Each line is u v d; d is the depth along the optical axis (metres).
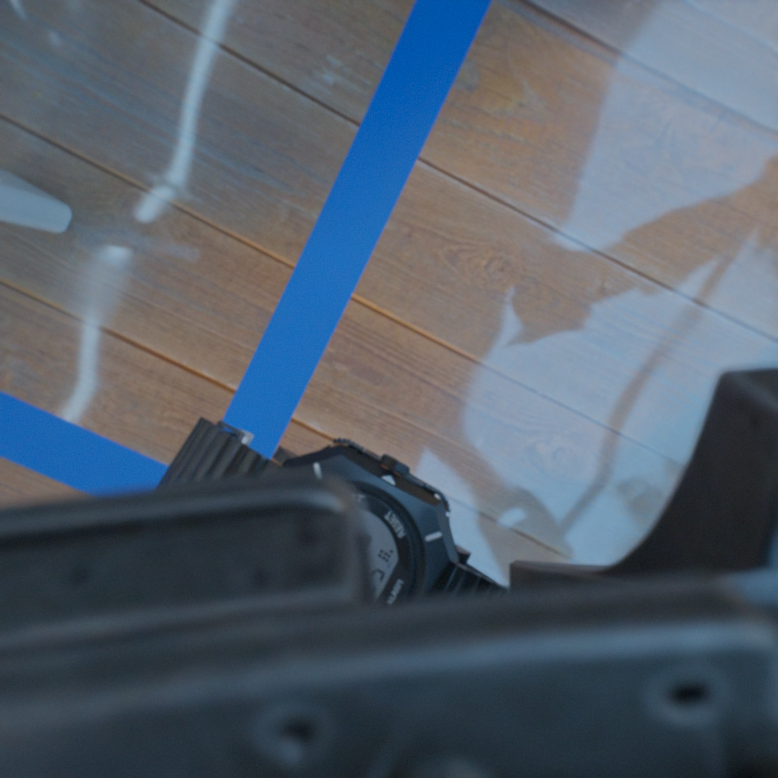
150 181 0.322
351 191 0.321
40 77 0.316
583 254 0.325
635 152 0.317
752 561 0.054
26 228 0.327
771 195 0.320
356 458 0.134
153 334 0.334
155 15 0.311
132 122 0.318
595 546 0.349
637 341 0.331
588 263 0.325
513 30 0.310
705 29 0.309
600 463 0.341
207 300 0.331
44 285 0.331
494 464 0.342
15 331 0.335
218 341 0.334
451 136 0.317
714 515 0.058
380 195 0.321
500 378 0.335
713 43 0.310
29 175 0.323
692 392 0.335
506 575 0.352
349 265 0.327
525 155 0.318
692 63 0.311
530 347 0.332
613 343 0.332
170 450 0.343
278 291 0.330
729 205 0.321
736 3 0.307
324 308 0.330
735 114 0.314
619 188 0.320
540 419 0.338
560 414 0.338
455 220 0.323
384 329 0.332
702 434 0.058
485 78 0.313
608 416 0.337
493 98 0.314
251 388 0.337
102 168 0.322
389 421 0.339
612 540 0.348
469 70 0.312
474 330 0.331
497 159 0.318
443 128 0.316
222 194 0.323
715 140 0.316
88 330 0.334
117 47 0.313
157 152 0.320
